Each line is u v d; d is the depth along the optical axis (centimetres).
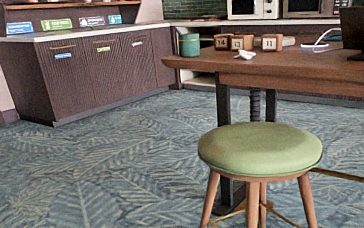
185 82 382.7
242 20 323.5
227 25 321.9
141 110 321.8
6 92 299.8
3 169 215.2
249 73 107.0
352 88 100.9
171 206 166.0
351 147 219.6
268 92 172.4
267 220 151.5
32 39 247.1
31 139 263.5
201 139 103.9
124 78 325.7
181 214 159.2
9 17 285.4
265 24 296.8
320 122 266.2
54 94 271.7
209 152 95.0
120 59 316.4
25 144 254.1
